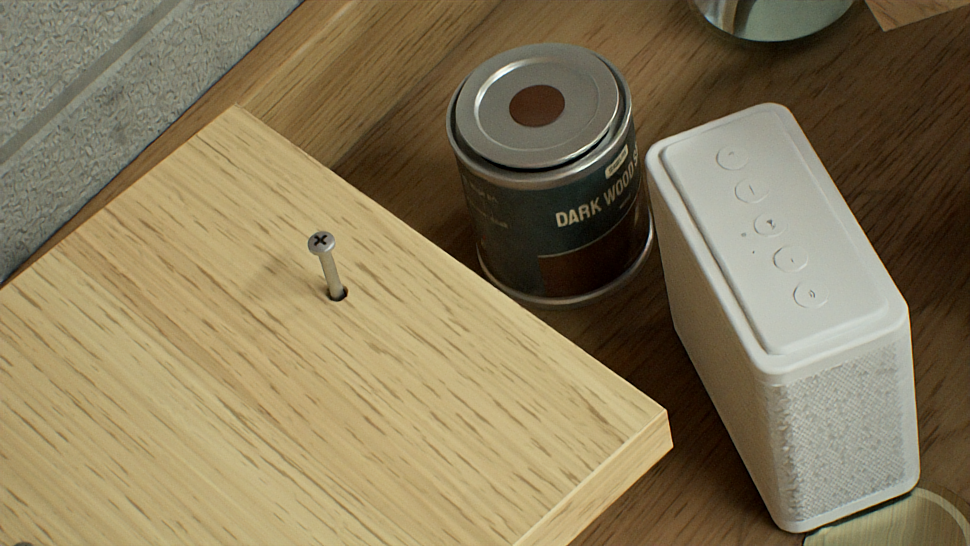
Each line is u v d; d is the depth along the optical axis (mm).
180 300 793
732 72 1117
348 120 1113
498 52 1147
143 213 818
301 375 767
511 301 772
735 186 946
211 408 765
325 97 1093
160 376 775
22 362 787
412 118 1130
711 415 1006
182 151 832
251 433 756
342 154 1120
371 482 739
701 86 1115
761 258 922
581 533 982
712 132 965
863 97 1096
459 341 765
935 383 999
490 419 746
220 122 837
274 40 1072
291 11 1086
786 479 938
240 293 790
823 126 1089
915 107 1088
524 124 1007
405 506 732
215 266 799
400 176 1110
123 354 783
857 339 896
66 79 997
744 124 965
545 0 1162
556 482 728
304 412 758
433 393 755
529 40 1148
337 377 764
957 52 1104
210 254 802
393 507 732
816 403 911
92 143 1025
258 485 744
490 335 765
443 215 1092
